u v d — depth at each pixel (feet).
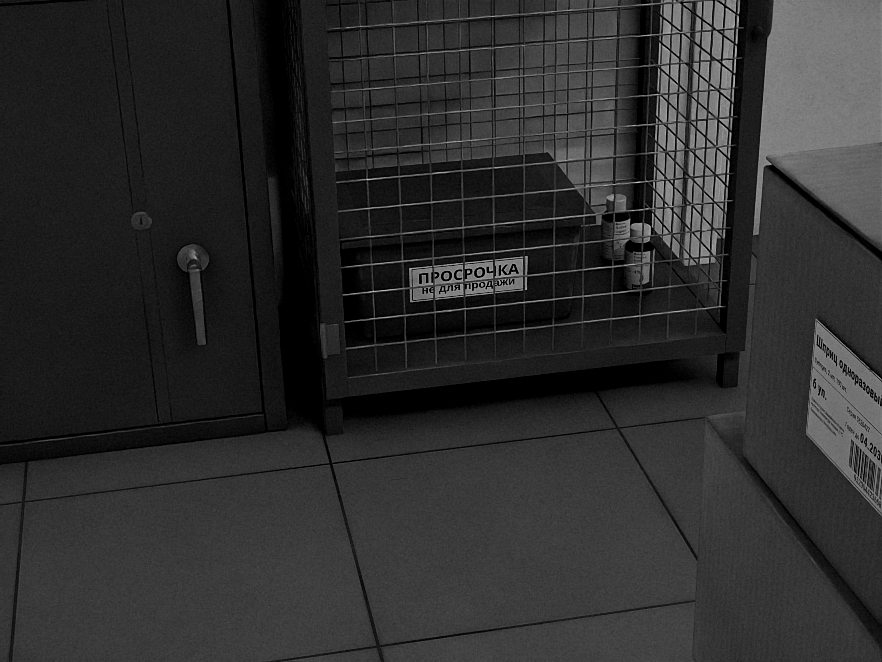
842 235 2.713
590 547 6.210
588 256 8.055
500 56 7.928
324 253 6.575
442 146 8.077
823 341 2.828
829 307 2.800
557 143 8.200
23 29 6.098
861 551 2.792
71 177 6.393
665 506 6.464
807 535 3.032
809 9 8.373
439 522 6.394
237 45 6.282
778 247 2.978
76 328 6.686
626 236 7.902
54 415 6.844
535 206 7.196
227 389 6.957
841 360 2.766
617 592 5.937
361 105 7.893
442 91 7.947
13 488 6.709
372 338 7.262
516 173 7.586
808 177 2.873
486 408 7.241
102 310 6.674
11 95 6.200
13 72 6.162
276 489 6.651
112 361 6.786
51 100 6.240
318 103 6.284
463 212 6.658
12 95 6.201
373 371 6.903
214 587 6.026
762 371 3.129
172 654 5.663
